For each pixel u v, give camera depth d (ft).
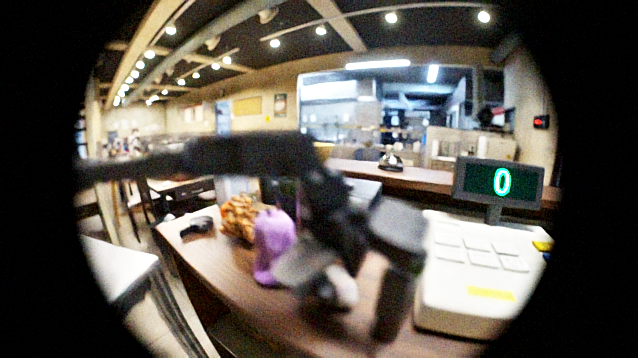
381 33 8.316
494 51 6.441
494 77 9.873
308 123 20.699
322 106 19.463
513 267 0.621
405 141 21.356
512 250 0.741
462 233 1.033
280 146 0.515
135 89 13.711
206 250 1.158
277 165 0.524
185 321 1.207
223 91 17.688
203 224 1.358
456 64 8.244
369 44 9.831
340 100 17.793
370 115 17.225
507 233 0.952
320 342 0.614
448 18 5.802
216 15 6.351
